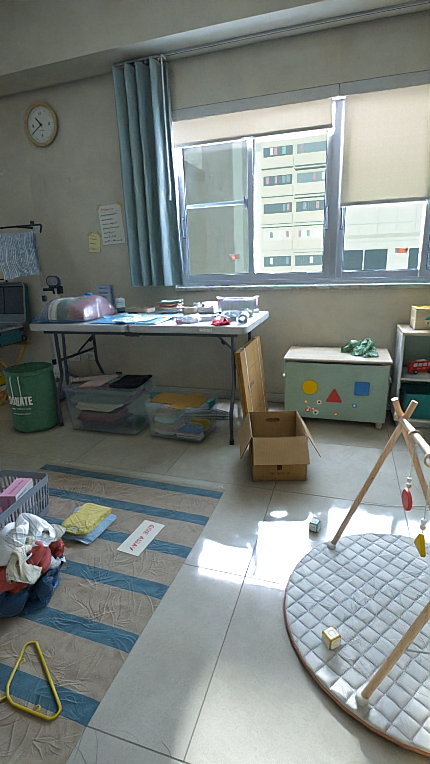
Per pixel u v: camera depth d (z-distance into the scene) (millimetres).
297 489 1992
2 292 3654
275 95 2596
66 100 3024
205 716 1005
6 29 2705
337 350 2810
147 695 1061
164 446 2516
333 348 2875
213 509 1855
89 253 3348
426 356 2762
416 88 2371
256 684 1079
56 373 3441
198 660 1151
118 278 3334
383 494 1920
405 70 2347
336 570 1436
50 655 1176
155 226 2980
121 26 2479
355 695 1019
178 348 3355
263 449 1973
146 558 1557
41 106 3085
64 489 2062
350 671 1080
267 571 1475
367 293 2779
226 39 2484
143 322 2479
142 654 1176
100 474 2198
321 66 2469
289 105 2601
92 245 3317
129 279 3306
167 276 3005
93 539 1661
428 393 2800
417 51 2303
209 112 2748
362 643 1158
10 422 3006
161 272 3109
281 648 1178
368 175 2582
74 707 1032
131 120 2740
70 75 2870
